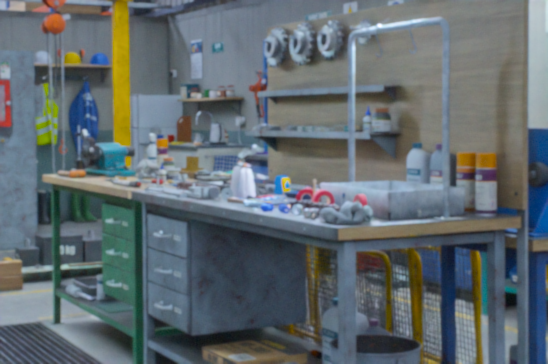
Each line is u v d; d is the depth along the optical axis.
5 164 9.279
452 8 3.585
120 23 7.899
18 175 9.335
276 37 4.679
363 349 3.478
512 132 3.324
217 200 3.992
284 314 4.348
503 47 3.352
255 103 9.804
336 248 3.074
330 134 4.070
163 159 5.894
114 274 4.976
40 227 11.244
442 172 3.195
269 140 4.780
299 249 4.370
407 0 7.920
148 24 12.265
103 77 12.030
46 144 11.741
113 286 4.994
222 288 4.210
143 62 12.254
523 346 3.338
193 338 4.554
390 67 3.936
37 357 5.165
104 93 12.049
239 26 10.610
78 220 11.643
